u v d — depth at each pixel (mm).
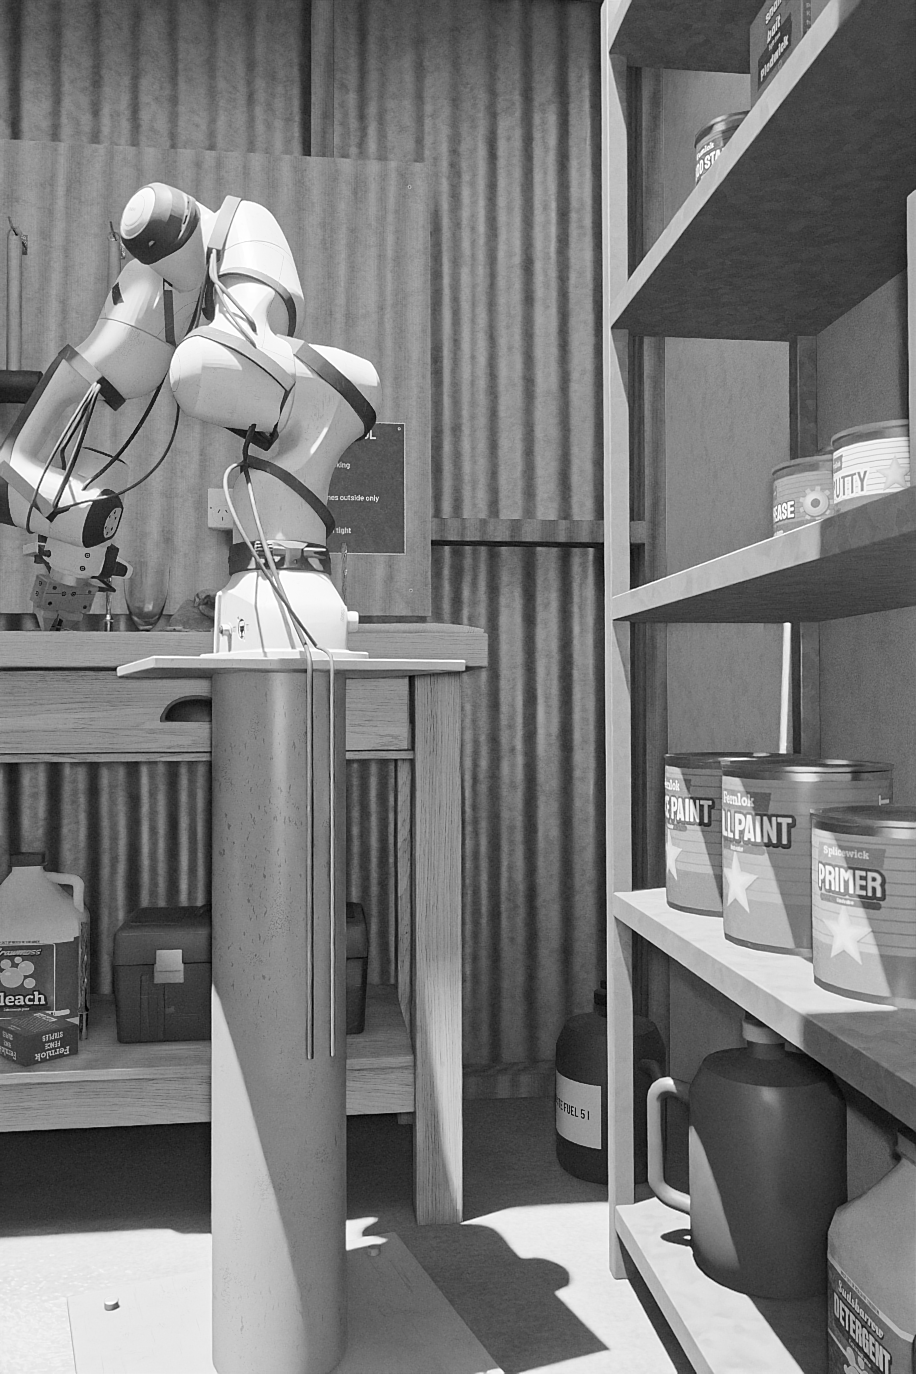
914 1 810
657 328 1511
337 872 1287
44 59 2201
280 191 2156
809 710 1534
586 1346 1332
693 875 1337
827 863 975
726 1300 1250
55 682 1606
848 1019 889
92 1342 1323
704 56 1525
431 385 2283
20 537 2084
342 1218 1291
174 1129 2021
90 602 1697
